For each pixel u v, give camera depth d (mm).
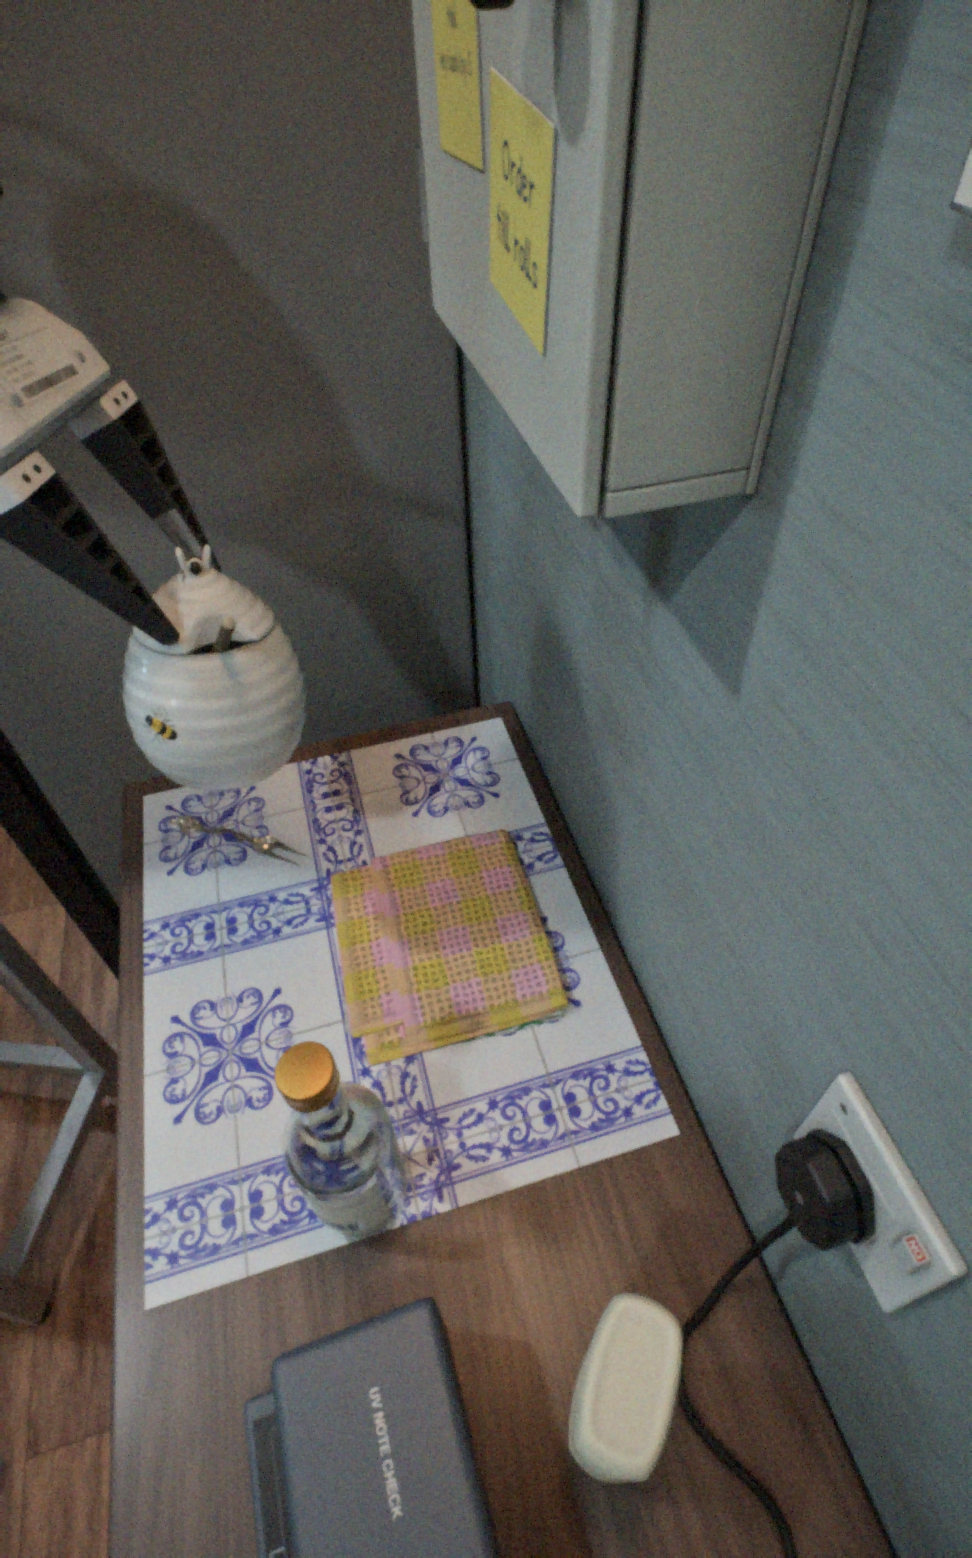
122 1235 557
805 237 279
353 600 935
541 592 706
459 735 873
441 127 392
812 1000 404
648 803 566
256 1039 648
